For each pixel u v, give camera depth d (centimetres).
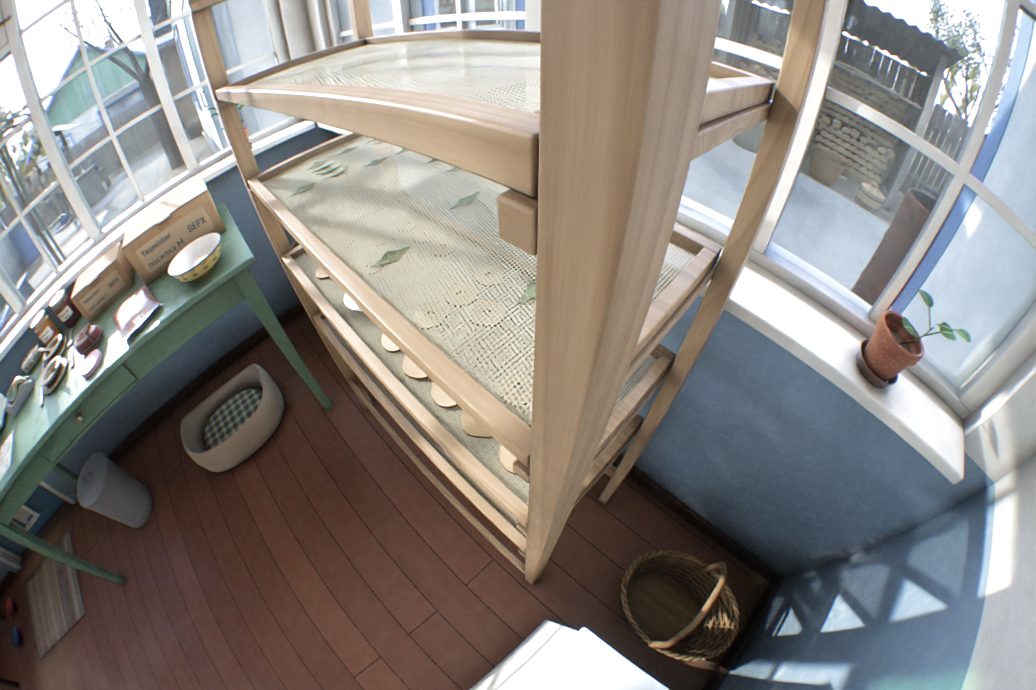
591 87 7.0
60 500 89.6
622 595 82.1
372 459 125.8
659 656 82.2
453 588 98.5
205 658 70.9
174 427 129.5
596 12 5.7
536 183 11.0
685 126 8.4
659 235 11.2
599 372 14.3
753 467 76.4
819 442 58.3
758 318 47.7
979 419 28.6
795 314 47.9
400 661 82.8
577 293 11.7
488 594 97.5
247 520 107.3
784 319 47.2
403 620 91.3
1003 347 24.1
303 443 128.8
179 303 71.5
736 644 79.0
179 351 128.3
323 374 149.7
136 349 64.3
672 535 106.7
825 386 52.3
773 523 80.1
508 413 29.0
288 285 160.9
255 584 92.8
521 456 27.6
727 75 28.1
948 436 31.8
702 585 88.9
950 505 35.6
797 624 62.4
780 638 64.1
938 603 25.3
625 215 8.7
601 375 14.8
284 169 68.4
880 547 52.3
